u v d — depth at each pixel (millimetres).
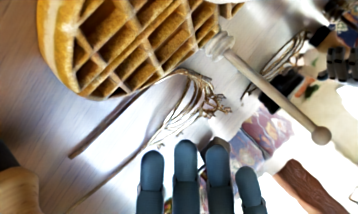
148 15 209
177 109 439
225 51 309
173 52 263
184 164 279
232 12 301
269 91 302
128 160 450
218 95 404
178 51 281
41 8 166
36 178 216
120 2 176
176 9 235
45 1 162
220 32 307
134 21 196
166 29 237
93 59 198
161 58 261
